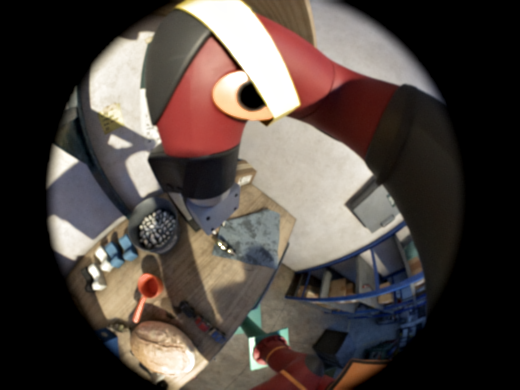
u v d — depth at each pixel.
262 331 0.320
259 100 0.094
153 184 0.345
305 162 0.574
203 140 0.058
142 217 0.269
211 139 0.060
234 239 0.452
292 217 0.691
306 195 0.675
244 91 0.085
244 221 0.526
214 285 0.287
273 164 0.694
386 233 0.377
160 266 0.234
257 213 0.579
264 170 0.753
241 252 0.423
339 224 0.620
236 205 0.187
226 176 0.100
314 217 0.717
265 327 0.610
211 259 0.353
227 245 0.420
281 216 0.659
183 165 0.067
